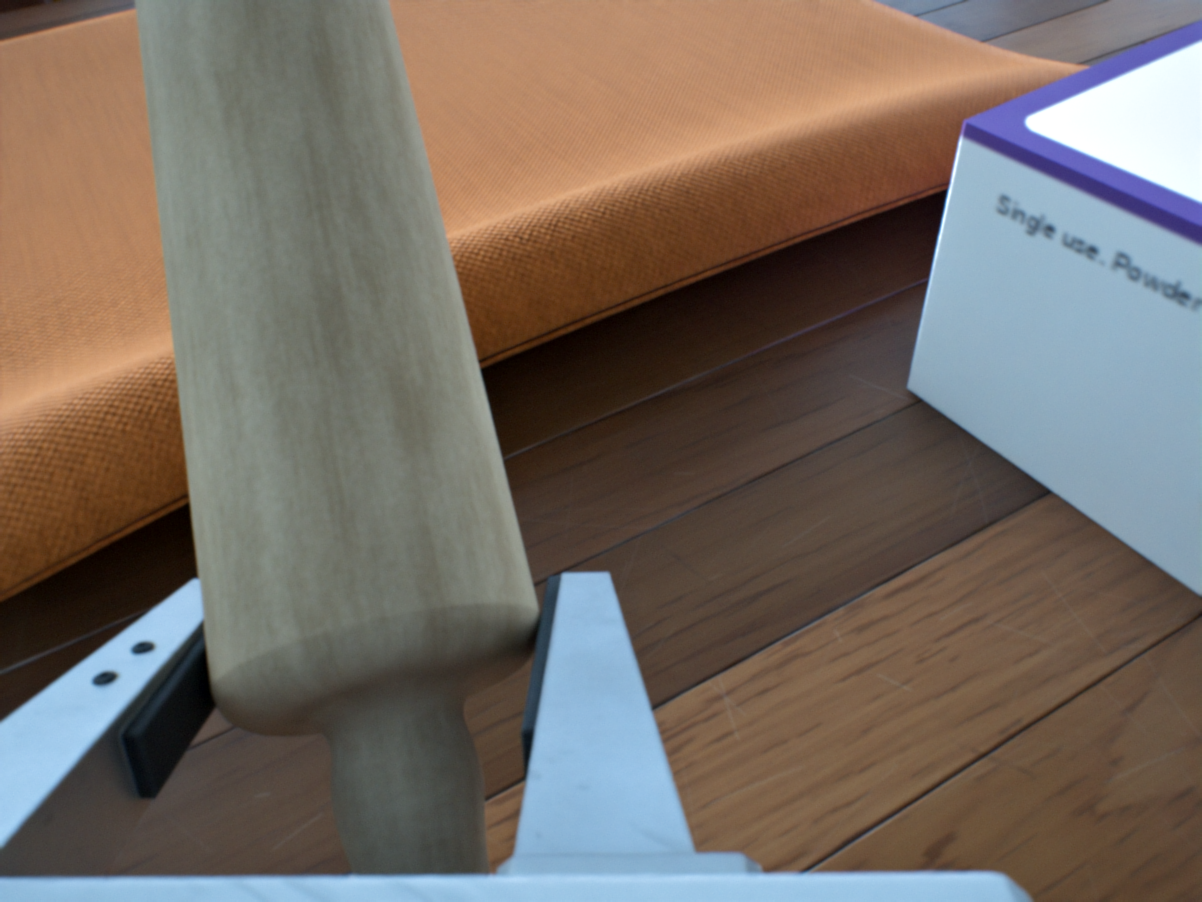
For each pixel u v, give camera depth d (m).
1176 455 0.170
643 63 0.375
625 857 0.072
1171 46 0.196
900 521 0.198
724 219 0.236
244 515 0.106
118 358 0.247
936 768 0.158
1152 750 0.158
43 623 0.193
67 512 0.182
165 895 0.050
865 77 0.349
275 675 0.100
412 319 0.120
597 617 0.113
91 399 0.194
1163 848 0.147
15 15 0.475
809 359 0.238
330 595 0.100
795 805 0.155
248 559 0.104
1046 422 0.193
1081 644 0.174
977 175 0.181
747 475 0.210
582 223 0.227
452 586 0.105
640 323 0.254
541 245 0.222
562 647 0.106
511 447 0.222
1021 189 0.174
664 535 0.199
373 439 0.109
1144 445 0.175
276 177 0.121
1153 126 0.172
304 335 0.112
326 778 0.164
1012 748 0.160
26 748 0.091
